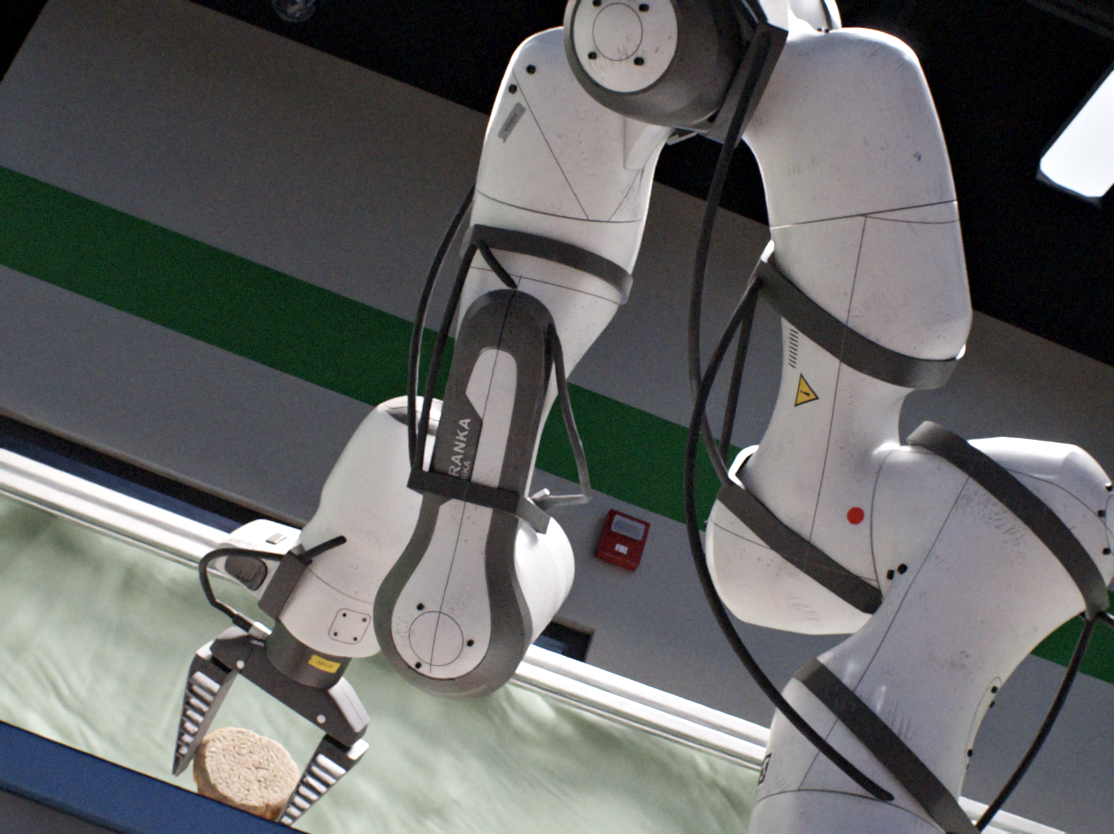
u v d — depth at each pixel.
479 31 6.145
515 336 1.198
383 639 1.240
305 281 5.538
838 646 1.084
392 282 5.619
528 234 1.211
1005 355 6.112
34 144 5.510
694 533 1.015
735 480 1.172
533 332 1.198
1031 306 6.237
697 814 2.291
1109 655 5.688
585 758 2.284
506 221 1.221
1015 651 1.093
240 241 5.545
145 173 5.565
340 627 1.330
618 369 5.690
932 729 1.051
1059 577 1.078
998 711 5.499
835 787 1.027
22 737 0.799
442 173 5.847
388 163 5.811
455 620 1.210
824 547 1.139
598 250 1.222
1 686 2.136
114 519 2.213
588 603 5.310
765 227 6.086
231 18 5.908
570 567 1.339
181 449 5.193
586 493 1.275
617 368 5.690
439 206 5.788
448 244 1.272
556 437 5.523
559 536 1.334
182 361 5.317
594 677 2.278
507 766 2.262
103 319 5.310
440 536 1.216
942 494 1.106
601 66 1.109
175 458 5.176
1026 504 1.079
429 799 2.212
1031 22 6.868
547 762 2.276
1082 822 5.403
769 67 1.097
